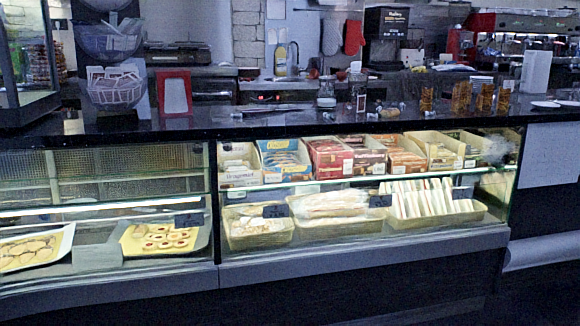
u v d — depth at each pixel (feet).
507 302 5.910
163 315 4.338
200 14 9.600
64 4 8.763
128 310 4.215
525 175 5.134
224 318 4.549
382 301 5.090
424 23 12.215
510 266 5.412
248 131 3.890
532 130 4.970
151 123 3.952
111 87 3.678
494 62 10.971
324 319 4.924
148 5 9.252
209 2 9.582
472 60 11.801
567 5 13.454
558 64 12.697
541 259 5.502
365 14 11.035
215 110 4.676
